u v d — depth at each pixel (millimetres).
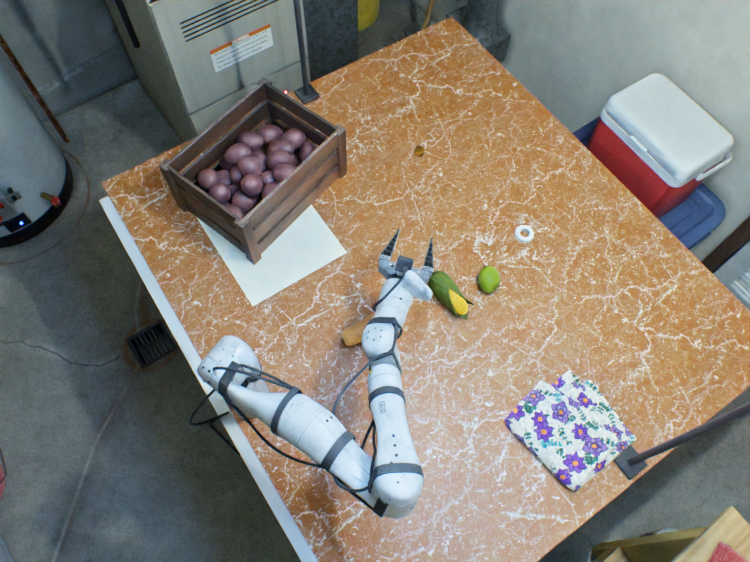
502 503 1409
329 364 1551
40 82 2670
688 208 2210
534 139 1891
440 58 2036
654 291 1664
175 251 1686
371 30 3150
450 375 1545
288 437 1144
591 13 2292
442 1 3032
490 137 1890
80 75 2766
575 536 2082
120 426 2215
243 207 1659
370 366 1304
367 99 1948
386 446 1098
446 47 2060
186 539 2050
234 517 2086
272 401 1159
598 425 1466
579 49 2441
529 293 1653
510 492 1421
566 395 1507
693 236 2143
